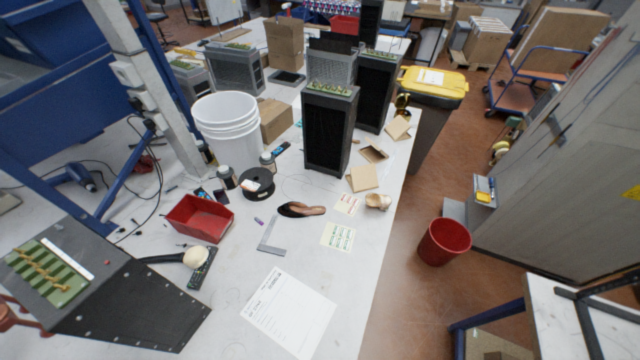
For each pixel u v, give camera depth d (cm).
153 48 97.1
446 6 387.1
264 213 109.7
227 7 268.3
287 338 76.2
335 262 94.3
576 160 112.5
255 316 80.3
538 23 262.3
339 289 87.2
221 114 123.3
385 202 106.0
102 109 88.0
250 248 97.5
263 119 137.4
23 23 67.9
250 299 83.9
